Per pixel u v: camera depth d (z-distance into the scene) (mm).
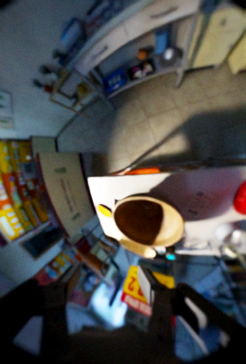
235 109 310
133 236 279
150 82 679
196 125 602
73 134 1619
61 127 1672
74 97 806
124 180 358
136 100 841
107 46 202
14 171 1188
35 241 2586
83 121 1378
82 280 2000
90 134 1352
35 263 1001
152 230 278
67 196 1187
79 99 829
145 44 296
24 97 499
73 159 1380
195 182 217
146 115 845
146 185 313
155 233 260
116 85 597
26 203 1381
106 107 1072
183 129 688
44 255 1332
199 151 653
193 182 221
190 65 324
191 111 584
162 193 286
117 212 295
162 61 326
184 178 235
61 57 263
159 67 396
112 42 181
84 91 743
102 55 258
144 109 834
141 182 321
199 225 222
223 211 166
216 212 182
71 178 1311
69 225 1096
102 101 1076
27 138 1427
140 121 902
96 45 186
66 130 1756
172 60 293
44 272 1062
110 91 692
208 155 607
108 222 498
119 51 375
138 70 476
